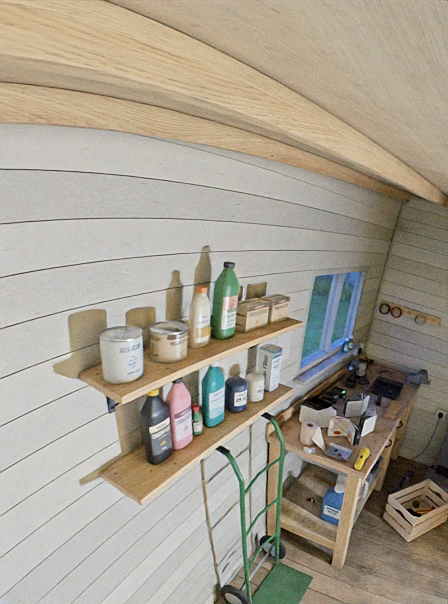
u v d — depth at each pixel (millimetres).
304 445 1902
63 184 435
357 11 194
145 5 145
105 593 836
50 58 111
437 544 2711
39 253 446
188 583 1381
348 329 2794
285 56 299
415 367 3291
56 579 626
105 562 836
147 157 614
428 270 2946
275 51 284
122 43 162
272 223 1278
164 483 869
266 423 1849
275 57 302
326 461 1862
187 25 199
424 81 337
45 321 516
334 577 2156
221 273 996
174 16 176
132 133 529
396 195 2415
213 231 980
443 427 3472
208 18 192
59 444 625
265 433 1871
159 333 793
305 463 2684
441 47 242
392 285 3042
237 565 1900
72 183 455
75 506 700
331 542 2145
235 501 1716
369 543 2522
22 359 477
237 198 1019
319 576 2124
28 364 496
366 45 260
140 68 198
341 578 2167
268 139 958
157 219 741
